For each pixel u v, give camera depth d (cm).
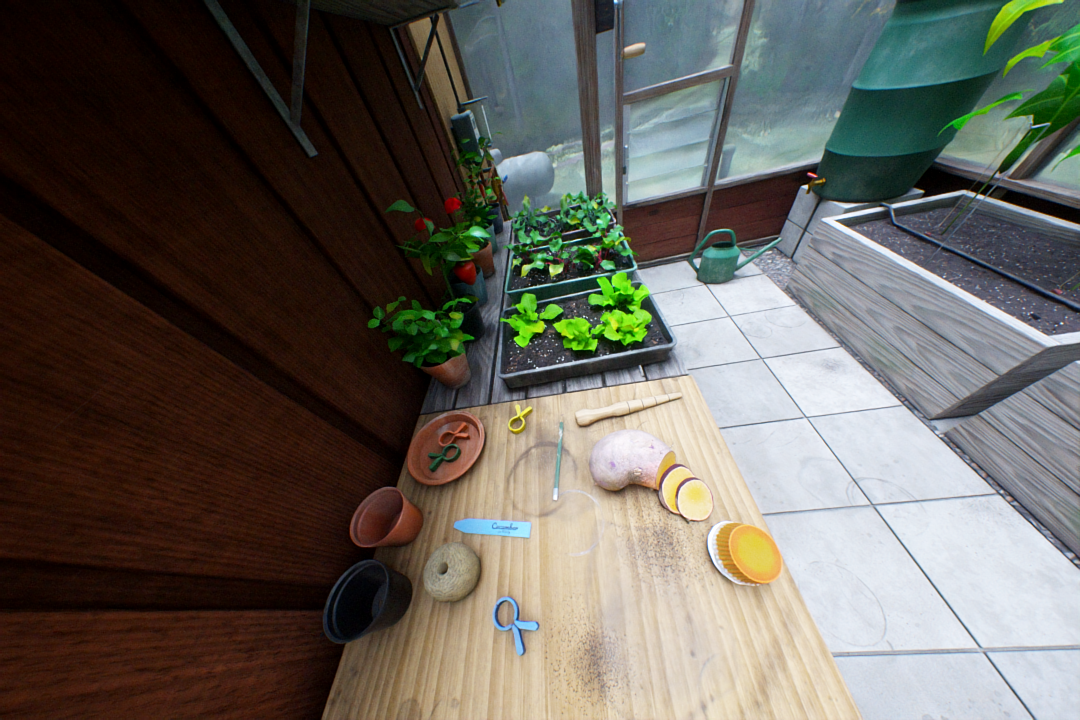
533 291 75.3
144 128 27.6
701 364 151.6
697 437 45.1
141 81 27.9
